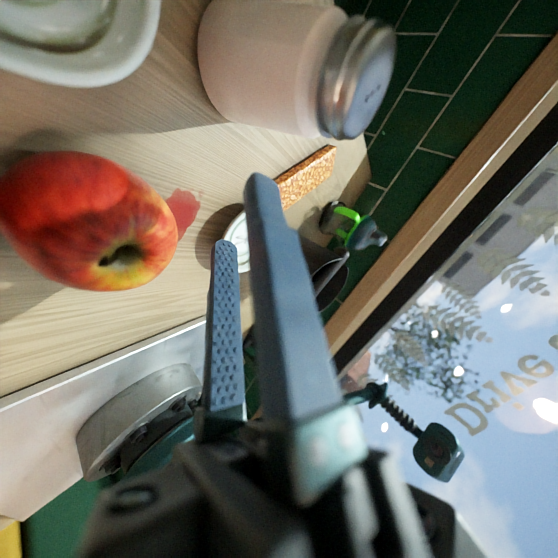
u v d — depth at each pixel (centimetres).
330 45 7.0
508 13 32.3
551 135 33.7
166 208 10.6
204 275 23.0
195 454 6.3
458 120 36.3
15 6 6.5
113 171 8.3
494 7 33.1
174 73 10.8
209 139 14.3
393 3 41.3
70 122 9.3
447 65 36.8
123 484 5.0
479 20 34.2
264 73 8.7
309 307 5.8
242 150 16.7
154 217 9.3
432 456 33.7
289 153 21.1
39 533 45.2
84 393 18.7
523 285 39.0
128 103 10.2
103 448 19.8
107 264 7.9
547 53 29.6
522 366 39.6
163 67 10.4
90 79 7.6
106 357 19.1
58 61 7.1
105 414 21.3
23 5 6.5
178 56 10.5
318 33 7.3
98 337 17.5
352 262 48.3
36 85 8.1
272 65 8.3
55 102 8.6
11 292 11.4
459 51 35.8
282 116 9.6
